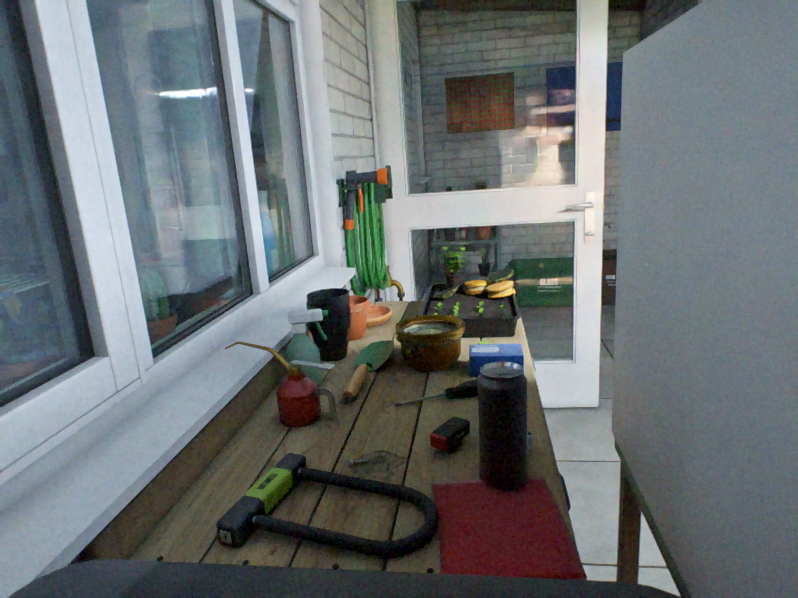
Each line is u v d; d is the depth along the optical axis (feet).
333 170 5.938
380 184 6.090
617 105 12.521
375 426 3.230
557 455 7.818
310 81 5.737
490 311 4.816
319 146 5.894
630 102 2.893
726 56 1.785
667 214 2.385
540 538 2.205
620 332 3.251
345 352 4.349
